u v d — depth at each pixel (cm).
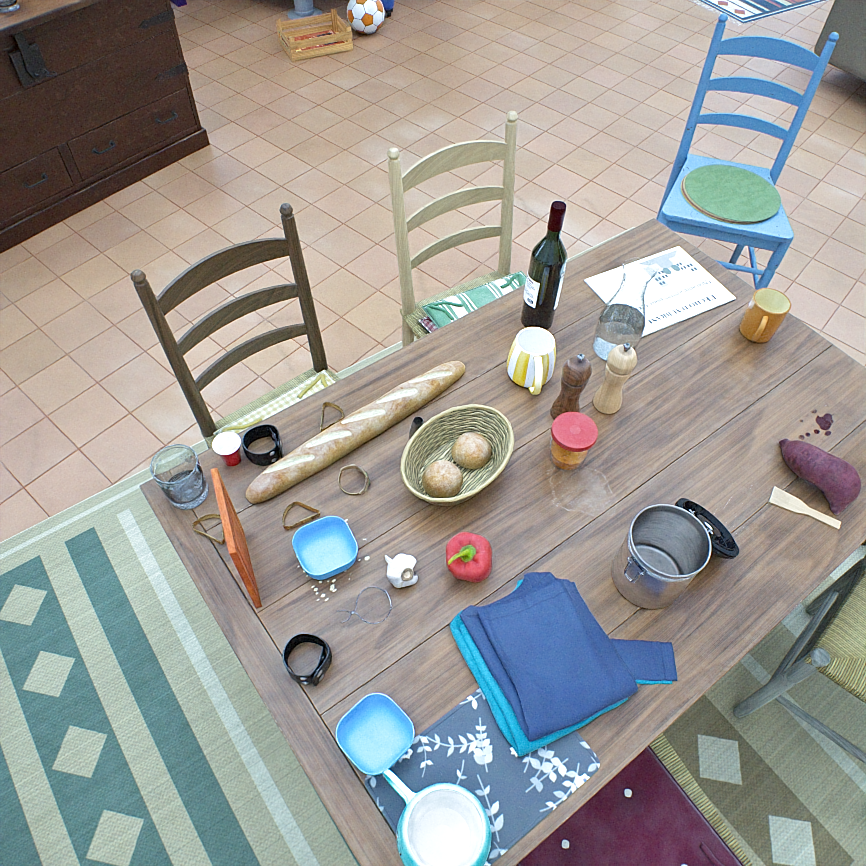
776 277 278.4
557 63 381.2
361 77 366.6
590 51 391.2
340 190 305.8
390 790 97.5
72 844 155.6
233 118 340.1
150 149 304.3
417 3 424.3
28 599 190.6
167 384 238.0
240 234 286.4
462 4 424.8
